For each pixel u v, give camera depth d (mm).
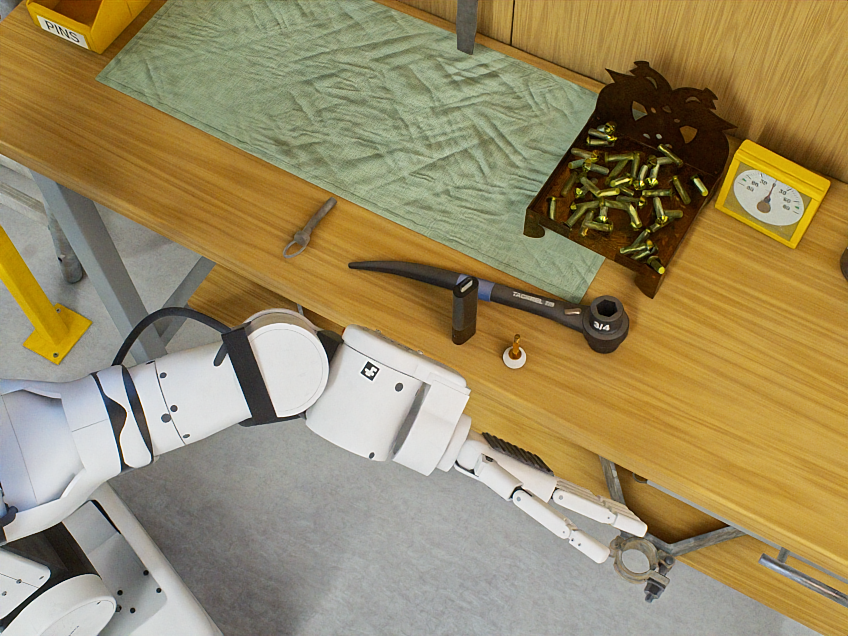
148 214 1199
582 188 1154
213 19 1343
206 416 848
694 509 1696
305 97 1278
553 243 1171
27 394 842
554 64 1300
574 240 1134
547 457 1742
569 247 1168
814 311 1126
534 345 1111
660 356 1103
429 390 878
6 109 1277
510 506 1910
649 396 1081
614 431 1062
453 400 880
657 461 1046
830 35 1064
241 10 1350
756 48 1126
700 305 1132
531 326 1122
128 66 1306
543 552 1868
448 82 1287
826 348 1105
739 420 1066
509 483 839
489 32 1322
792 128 1189
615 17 1194
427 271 1133
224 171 1227
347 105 1271
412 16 1342
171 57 1313
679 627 1801
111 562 1647
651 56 1213
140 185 1219
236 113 1267
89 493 866
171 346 2078
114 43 1327
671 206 1155
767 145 1230
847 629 1600
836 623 1604
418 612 1820
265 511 1912
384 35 1326
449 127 1253
